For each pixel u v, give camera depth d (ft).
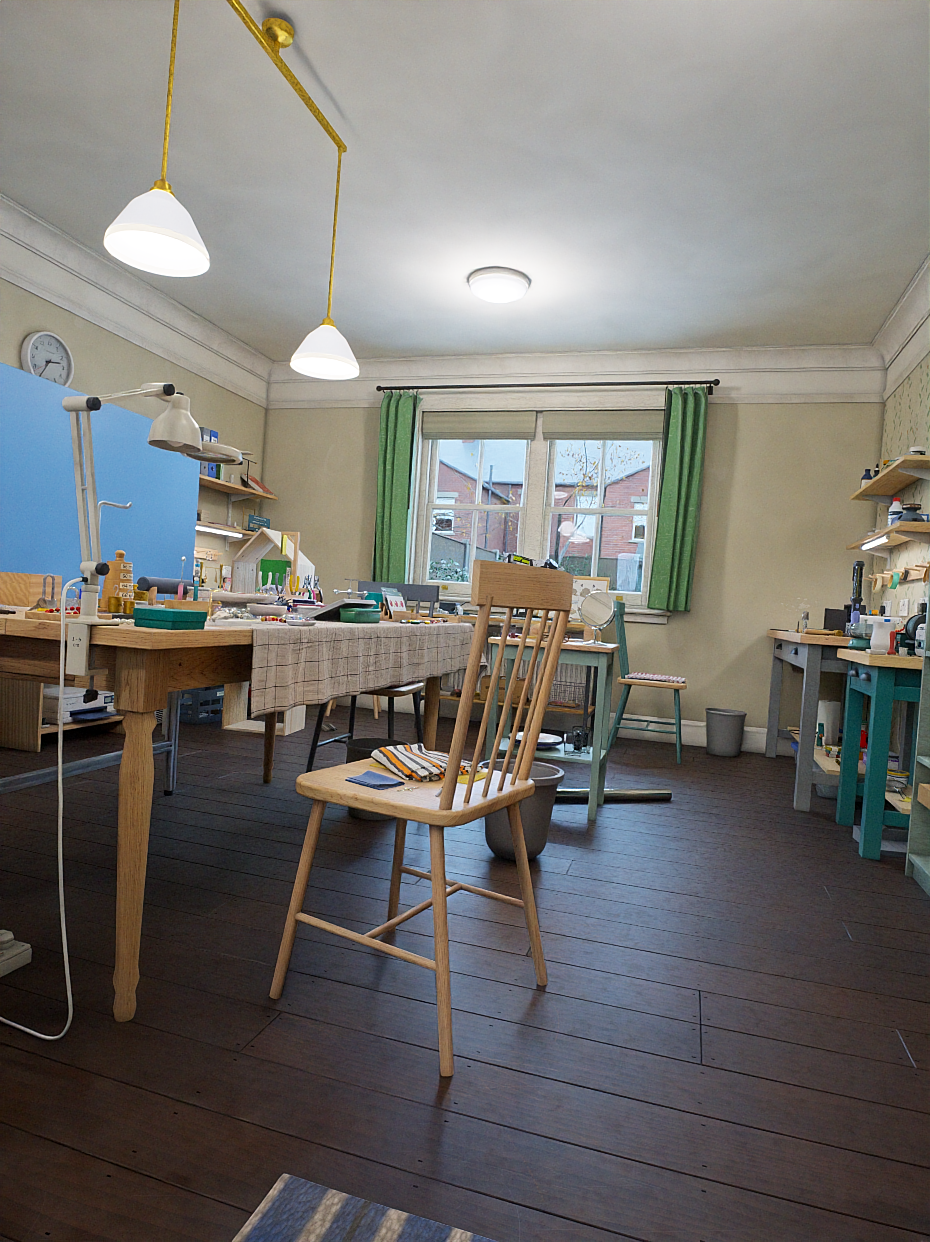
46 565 7.336
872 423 15.127
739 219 10.568
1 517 6.803
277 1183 3.347
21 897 6.191
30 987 4.839
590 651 9.785
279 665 5.393
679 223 10.802
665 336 15.241
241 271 13.471
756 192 9.862
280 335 16.745
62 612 4.059
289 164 9.964
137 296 14.432
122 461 8.233
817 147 8.817
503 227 11.285
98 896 6.332
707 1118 4.016
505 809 7.799
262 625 5.552
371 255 12.513
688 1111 4.067
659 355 16.134
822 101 8.021
